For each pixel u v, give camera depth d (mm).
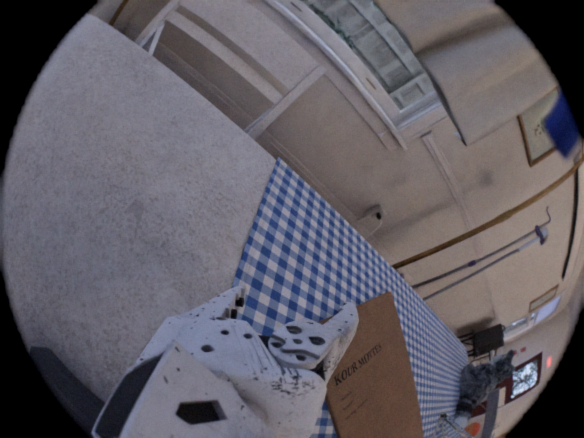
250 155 264
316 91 1125
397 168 1363
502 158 1130
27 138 80
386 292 360
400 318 372
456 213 1508
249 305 186
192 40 960
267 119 592
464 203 1412
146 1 727
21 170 76
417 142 1220
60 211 103
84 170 124
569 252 1409
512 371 470
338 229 334
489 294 2185
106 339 100
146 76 192
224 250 192
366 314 292
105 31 154
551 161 979
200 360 64
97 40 145
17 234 69
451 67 579
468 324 2782
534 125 877
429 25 501
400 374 297
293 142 1357
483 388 465
